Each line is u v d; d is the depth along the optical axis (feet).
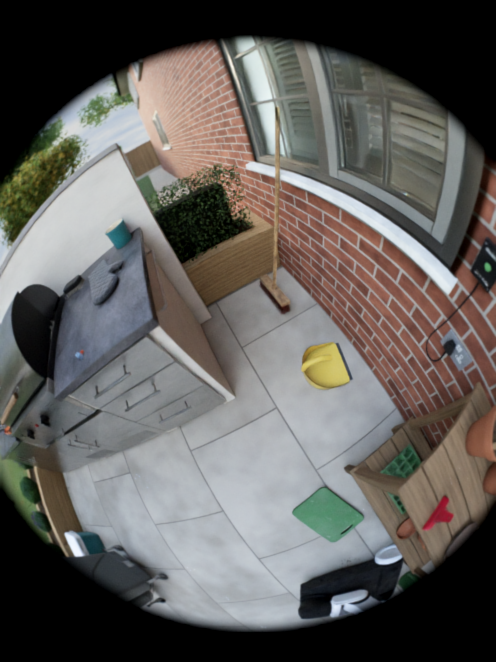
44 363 1.555
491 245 0.571
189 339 3.029
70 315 2.087
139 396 2.462
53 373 1.663
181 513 3.047
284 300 4.647
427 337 1.986
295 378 4.167
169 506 3.148
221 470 3.508
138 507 3.119
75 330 1.878
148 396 2.338
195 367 2.731
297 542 2.405
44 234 1.620
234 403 4.157
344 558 1.883
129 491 3.357
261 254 5.035
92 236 2.321
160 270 3.393
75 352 1.694
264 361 4.470
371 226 2.035
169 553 2.386
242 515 2.939
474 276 0.895
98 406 2.152
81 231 2.119
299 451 3.456
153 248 3.195
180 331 2.721
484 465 0.599
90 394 1.917
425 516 0.673
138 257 2.182
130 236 2.525
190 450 3.804
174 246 4.326
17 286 1.670
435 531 0.508
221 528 2.805
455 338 1.463
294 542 2.417
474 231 0.731
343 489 2.859
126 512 3.017
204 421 4.073
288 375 4.225
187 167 8.405
